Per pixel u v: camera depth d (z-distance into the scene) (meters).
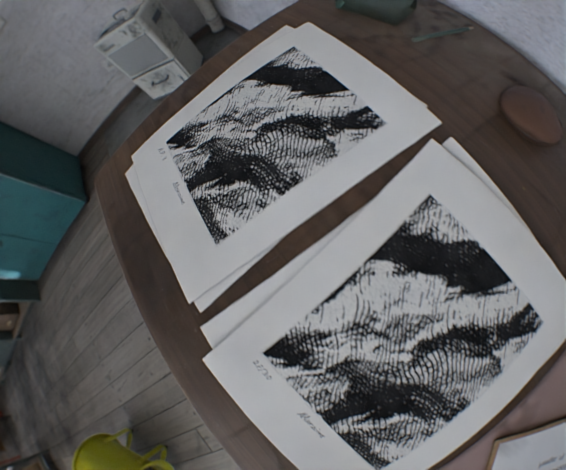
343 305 0.238
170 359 0.283
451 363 0.198
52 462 1.176
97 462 0.635
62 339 1.229
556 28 0.147
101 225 1.239
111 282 1.141
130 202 0.349
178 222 0.309
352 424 0.211
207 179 0.308
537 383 0.162
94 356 1.111
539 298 0.179
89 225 1.279
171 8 1.041
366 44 0.288
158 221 0.320
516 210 0.205
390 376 0.212
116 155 0.384
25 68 0.715
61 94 1.004
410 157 0.248
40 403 1.278
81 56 0.925
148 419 0.954
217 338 0.269
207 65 0.361
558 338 0.162
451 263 0.216
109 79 1.167
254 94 0.314
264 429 0.233
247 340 0.258
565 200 0.184
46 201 1.018
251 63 0.329
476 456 0.164
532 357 0.169
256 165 0.292
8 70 0.640
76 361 1.158
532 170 0.203
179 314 0.290
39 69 0.787
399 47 0.273
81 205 1.232
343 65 0.286
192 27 1.232
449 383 0.194
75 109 1.147
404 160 0.249
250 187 0.288
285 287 0.257
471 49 0.244
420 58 0.263
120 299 1.103
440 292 0.214
